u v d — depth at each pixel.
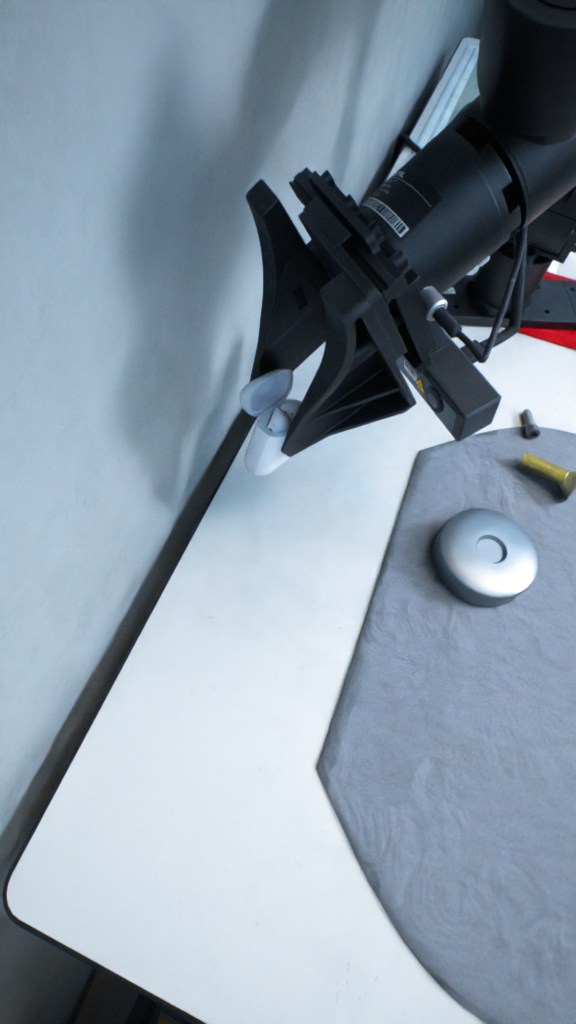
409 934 0.279
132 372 0.259
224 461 0.496
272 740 0.327
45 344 0.189
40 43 0.141
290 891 0.288
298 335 0.294
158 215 0.228
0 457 0.188
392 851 0.298
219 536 0.396
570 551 0.401
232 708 0.335
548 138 0.180
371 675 0.347
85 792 0.307
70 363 0.207
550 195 0.213
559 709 0.341
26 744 0.299
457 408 0.291
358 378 0.262
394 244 0.216
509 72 0.160
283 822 0.305
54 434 0.215
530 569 0.365
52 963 0.572
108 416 0.253
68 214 0.175
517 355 0.509
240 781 0.314
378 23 0.448
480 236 0.216
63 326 0.195
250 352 0.445
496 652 0.359
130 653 0.349
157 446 0.326
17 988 0.471
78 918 0.278
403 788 0.314
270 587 0.377
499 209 0.210
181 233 0.254
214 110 0.241
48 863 0.289
